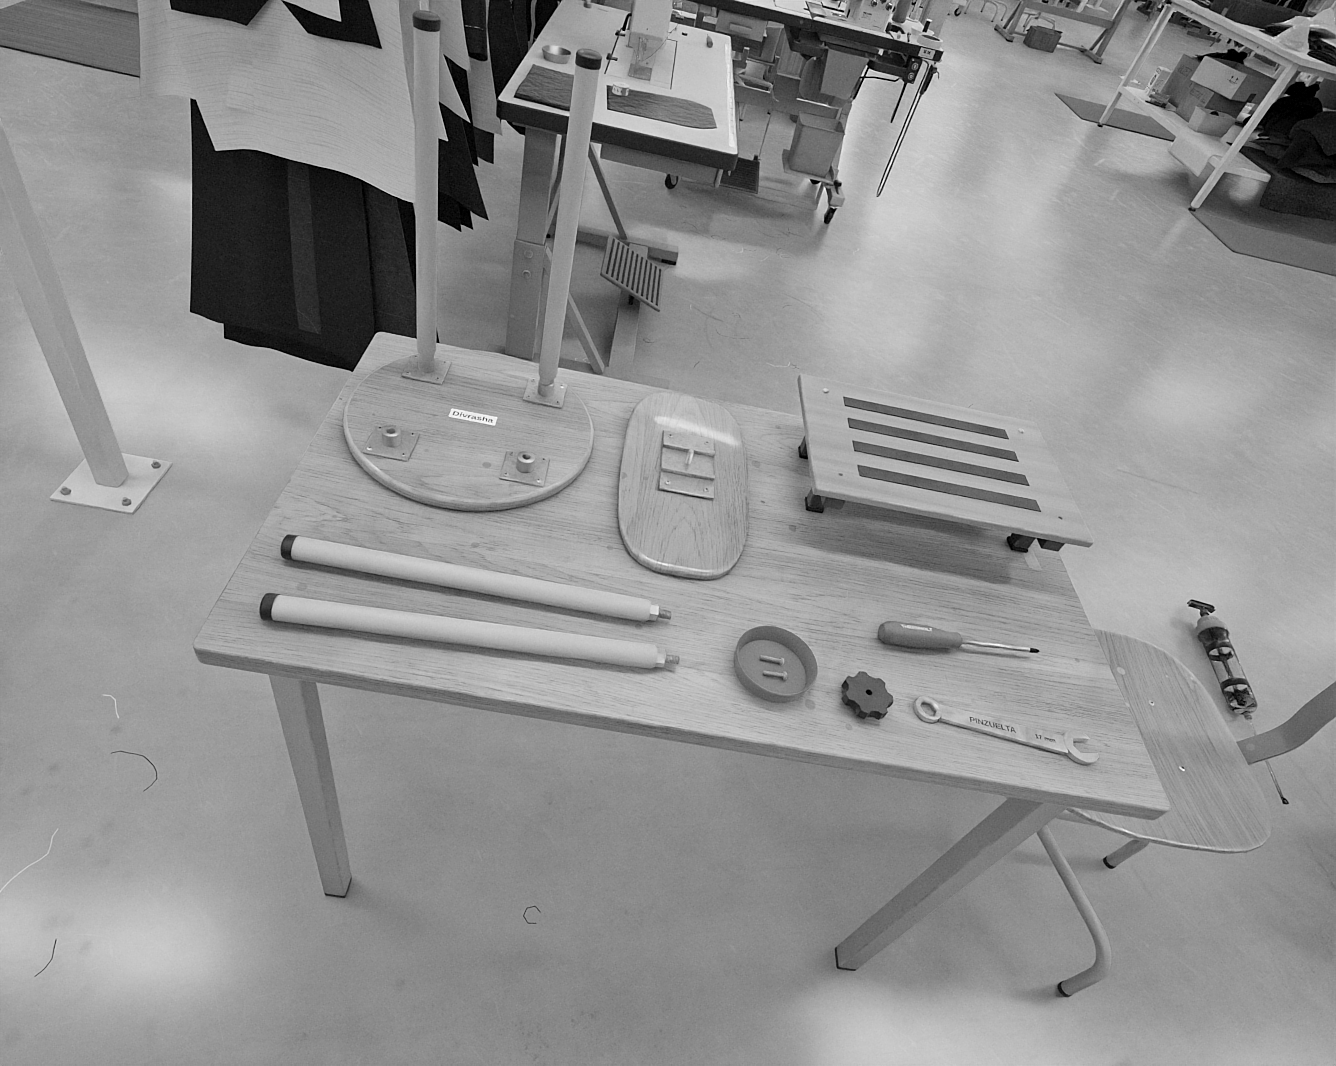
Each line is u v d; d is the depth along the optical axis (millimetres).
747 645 851
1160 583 2275
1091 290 3760
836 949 1367
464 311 2582
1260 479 2805
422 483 908
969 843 1026
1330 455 3037
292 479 899
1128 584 2243
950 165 4740
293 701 860
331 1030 1156
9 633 1493
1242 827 1154
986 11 9350
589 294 2817
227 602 768
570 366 2378
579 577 877
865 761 782
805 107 3789
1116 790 814
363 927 1258
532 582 827
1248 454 2917
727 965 1323
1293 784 1839
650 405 1106
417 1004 1199
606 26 2430
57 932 1175
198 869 1271
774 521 1007
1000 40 8132
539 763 1514
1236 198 5476
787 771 1605
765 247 3392
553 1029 1210
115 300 2271
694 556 914
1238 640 2164
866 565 982
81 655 1490
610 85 2017
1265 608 2287
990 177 4724
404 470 918
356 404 984
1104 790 811
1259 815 1176
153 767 1370
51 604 1552
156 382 2060
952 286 3480
